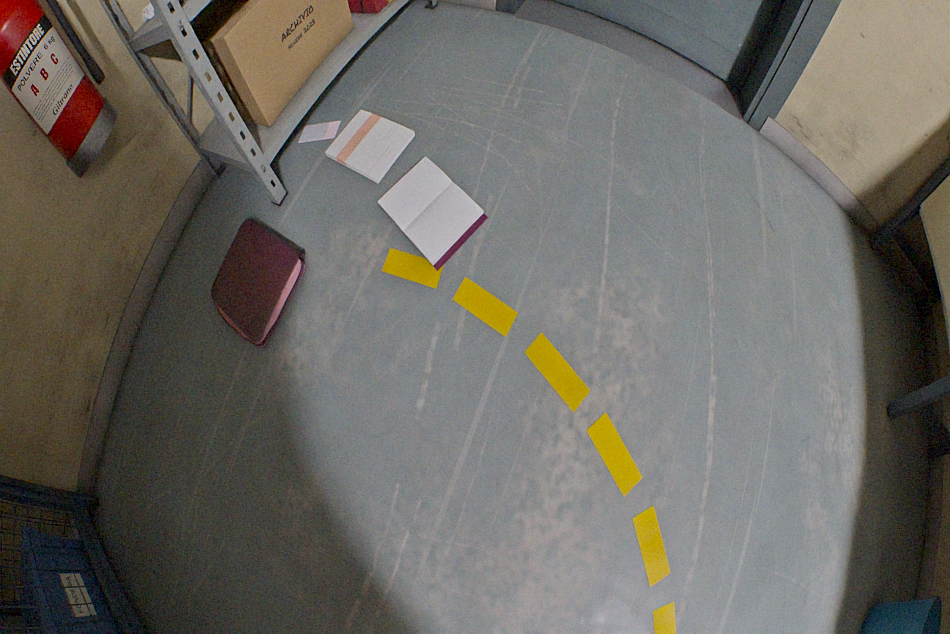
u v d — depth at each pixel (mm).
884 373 555
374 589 499
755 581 456
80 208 386
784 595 431
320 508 542
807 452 525
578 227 703
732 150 793
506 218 712
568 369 612
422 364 622
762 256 681
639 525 521
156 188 624
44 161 240
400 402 601
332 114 849
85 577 297
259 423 589
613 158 765
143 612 416
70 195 345
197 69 387
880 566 375
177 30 309
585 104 828
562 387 602
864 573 387
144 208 601
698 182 748
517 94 840
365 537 528
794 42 531
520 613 485
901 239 556
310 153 803
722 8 702
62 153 256
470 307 653
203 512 524
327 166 783
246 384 614
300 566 506
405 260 687
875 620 293
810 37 481
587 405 591
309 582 497
